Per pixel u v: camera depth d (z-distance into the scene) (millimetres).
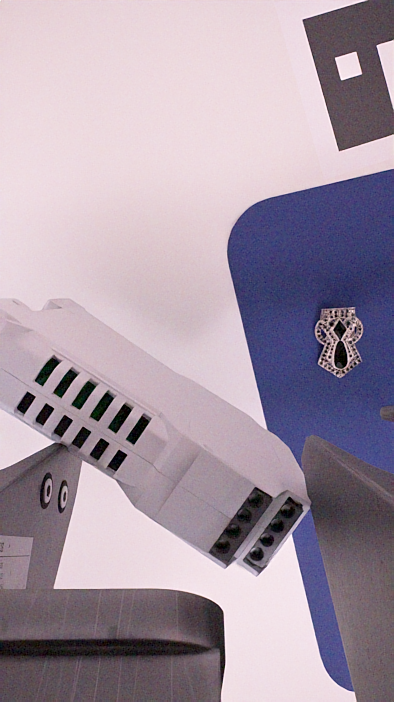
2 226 279
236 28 279
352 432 298
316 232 287
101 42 275
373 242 290
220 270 289
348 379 295
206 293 290
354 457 126
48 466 124
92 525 297
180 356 292
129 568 300
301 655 312
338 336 286
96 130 278
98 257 284
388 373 297
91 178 280
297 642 311
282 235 286
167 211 285
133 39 276
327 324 286
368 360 295
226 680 310
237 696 312
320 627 307
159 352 291
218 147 284
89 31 274
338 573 126
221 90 281
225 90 281
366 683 110
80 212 282
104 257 284
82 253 283
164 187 283
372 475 110
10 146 276
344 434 298
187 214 285
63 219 281
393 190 288
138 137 280
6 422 289
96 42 275
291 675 313
